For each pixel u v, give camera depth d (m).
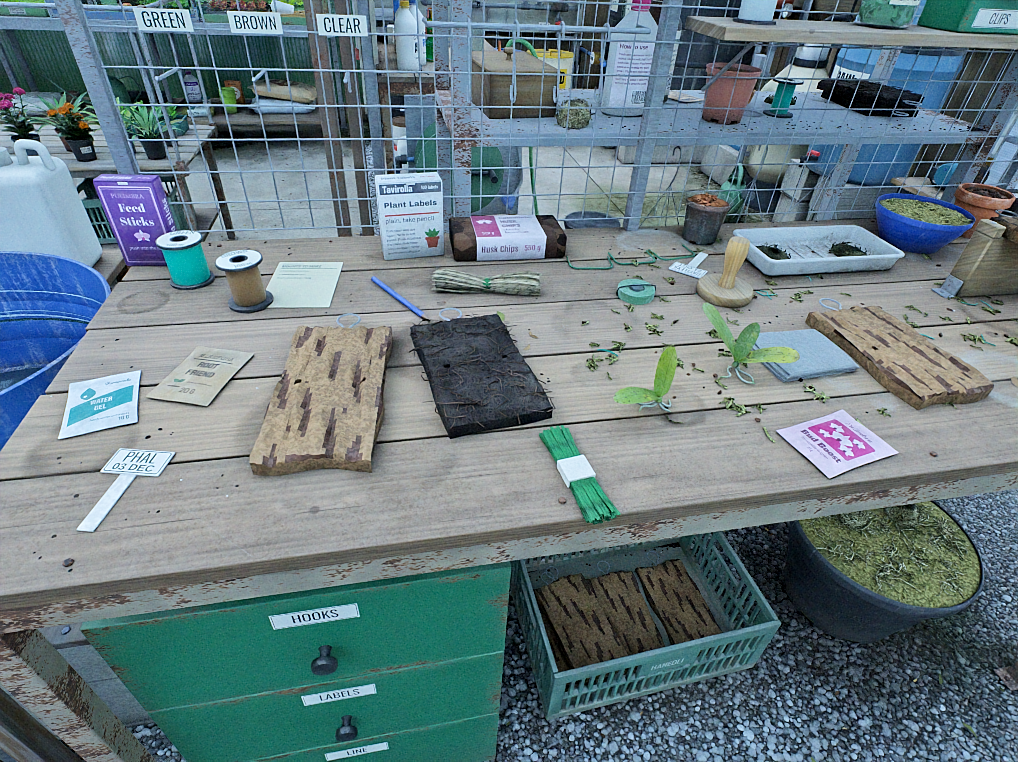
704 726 1.204
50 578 0.483
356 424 0.622
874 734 1.208
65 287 1.099
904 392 0.733
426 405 0.685
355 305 0.860
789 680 1.286
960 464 0.647
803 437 0.662
